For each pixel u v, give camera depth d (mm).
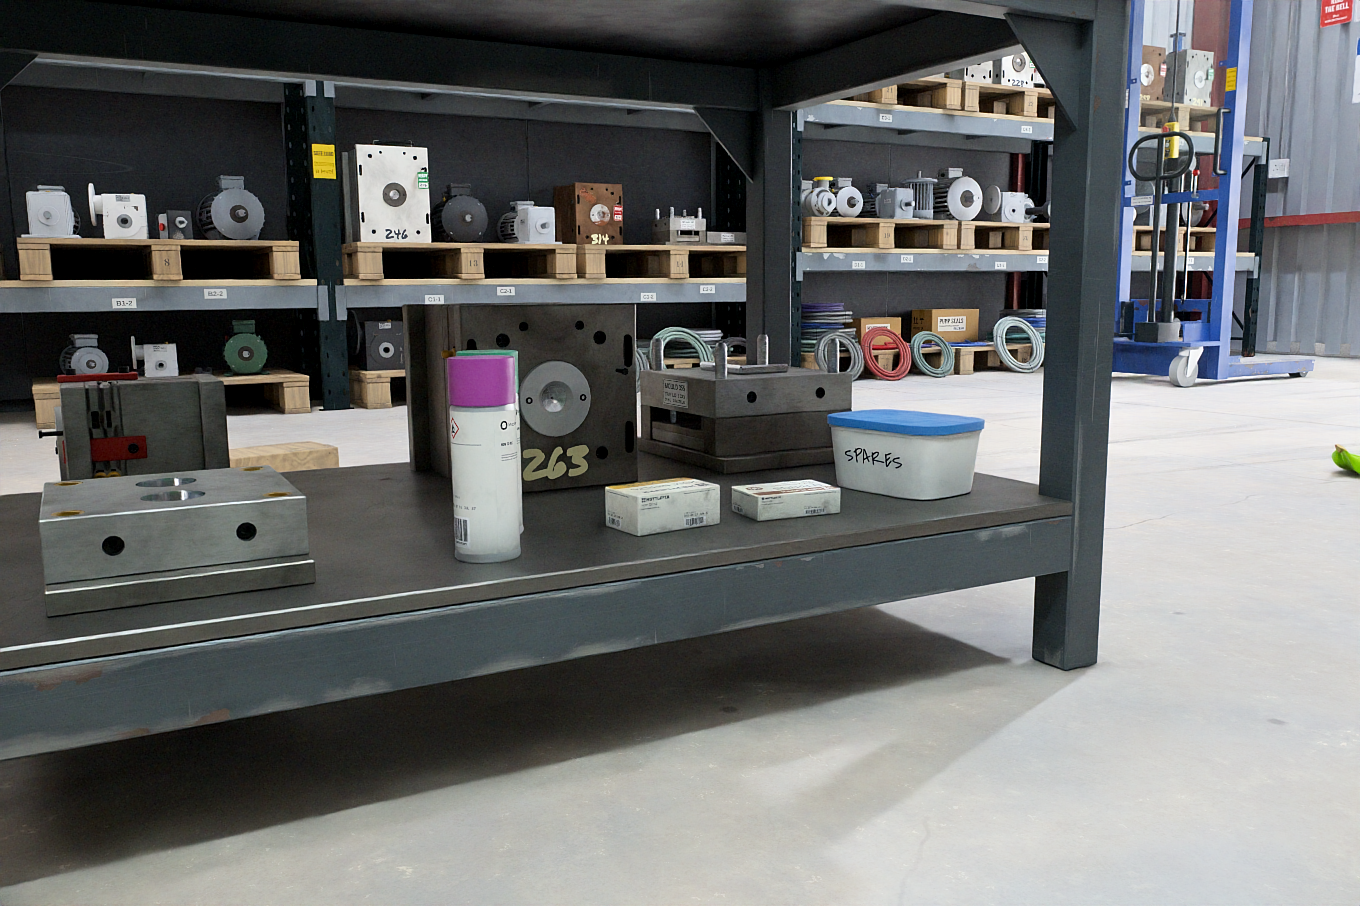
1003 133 6105
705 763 1145
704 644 1528
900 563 1251
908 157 6566
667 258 5229
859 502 1379
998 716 1263
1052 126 6271
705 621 1136
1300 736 1200
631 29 1613
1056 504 1362
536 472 1466
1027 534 1341
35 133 4465
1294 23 7413
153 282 4200
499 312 1413
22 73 4343
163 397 1373
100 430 1345
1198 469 2935
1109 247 1344
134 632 881
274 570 999
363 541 1188
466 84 1668
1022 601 1722
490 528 1083
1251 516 2337
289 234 5065
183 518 980
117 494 1043
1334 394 4878
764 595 1167
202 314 4848
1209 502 2490
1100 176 1321
